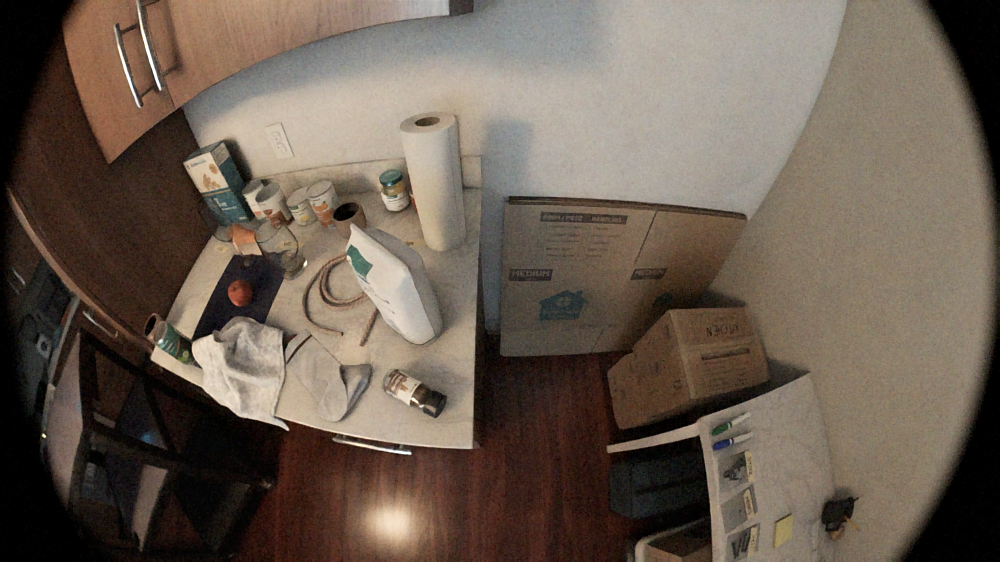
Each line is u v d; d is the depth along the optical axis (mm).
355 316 507
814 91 401
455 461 1051
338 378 406
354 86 529
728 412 485
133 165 282
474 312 524
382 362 452
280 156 637
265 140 592
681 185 761
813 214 537
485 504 927
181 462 364
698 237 868
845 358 374
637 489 770
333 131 613
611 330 1255
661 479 775
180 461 361
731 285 978
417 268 344
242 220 681
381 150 675
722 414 485
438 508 903
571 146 683
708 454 439
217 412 980
